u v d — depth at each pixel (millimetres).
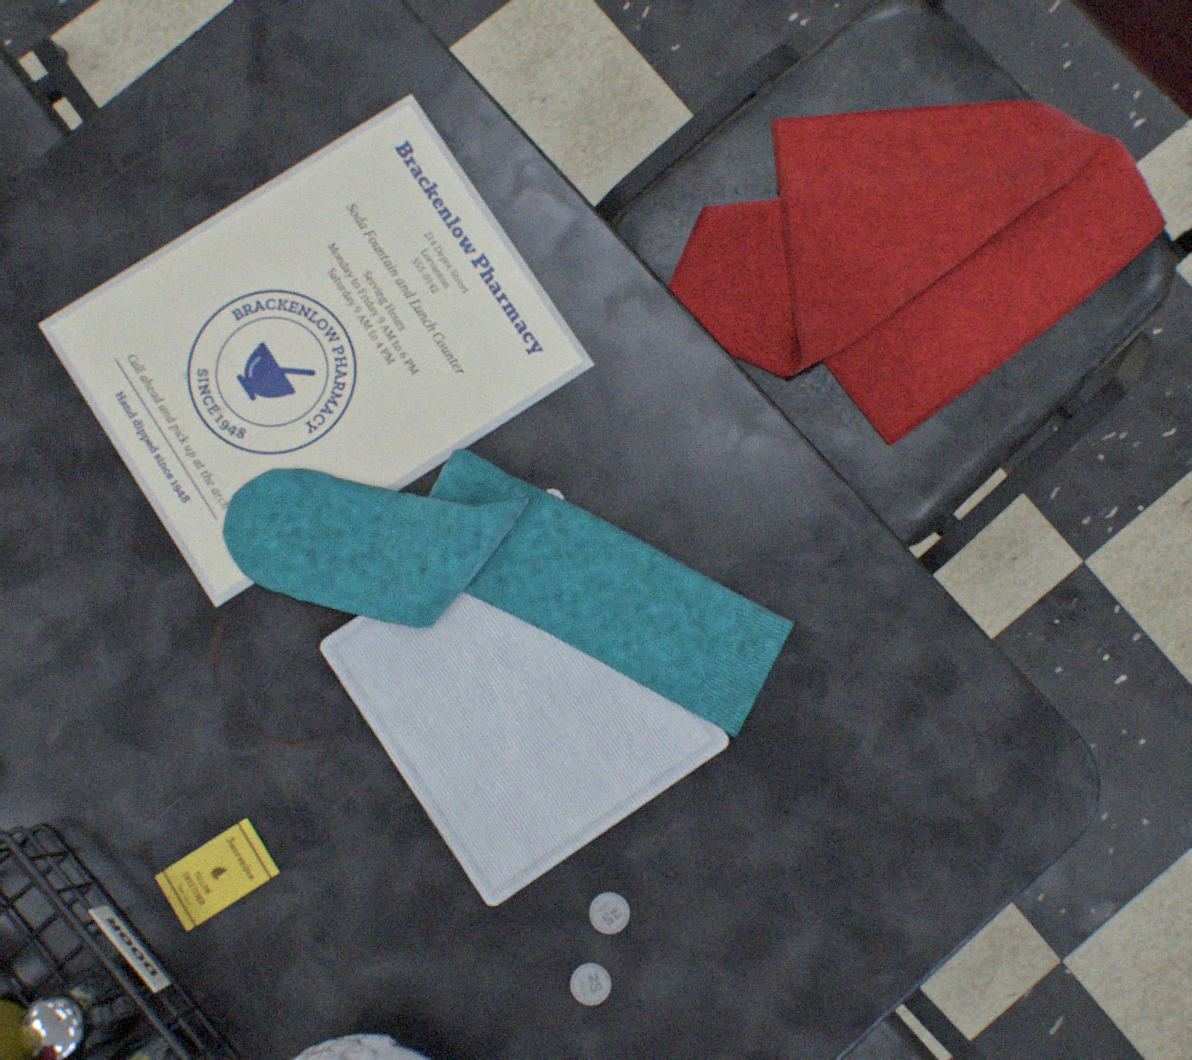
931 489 1258
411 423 977
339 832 943
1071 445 1314
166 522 969
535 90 1796
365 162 1002
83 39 1805
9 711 954
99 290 990
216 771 948
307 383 981
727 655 953
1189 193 1777
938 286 1281
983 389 1269
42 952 933
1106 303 1280
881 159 1296
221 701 954
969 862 940
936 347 1273
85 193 1001
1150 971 1654
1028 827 943
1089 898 1665
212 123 1008
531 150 1005
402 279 991
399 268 992
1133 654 1702
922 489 1258
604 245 996
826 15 1809
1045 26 1806
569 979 931
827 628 961
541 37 1805
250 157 1004
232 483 972
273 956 933
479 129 1007
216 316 988
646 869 940
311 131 1007
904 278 1269
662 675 947
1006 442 1267
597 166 1783
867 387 1268
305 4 1019
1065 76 1798
